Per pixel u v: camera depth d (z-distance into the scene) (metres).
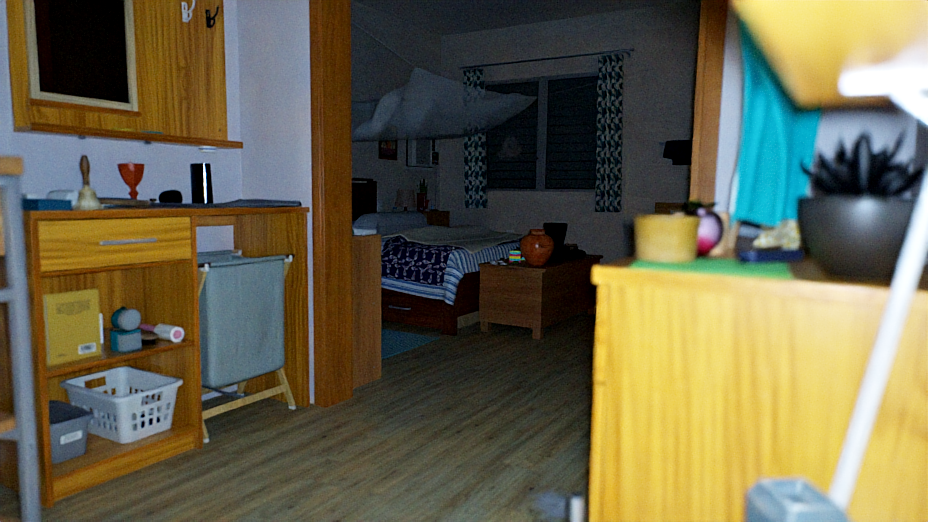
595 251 6.428
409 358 3.496
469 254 4.202
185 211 2.113
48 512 1.803
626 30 6.069
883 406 0.781
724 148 1.774
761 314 0.844
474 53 6.961
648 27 5.960
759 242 1.328
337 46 2.585
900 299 0.730
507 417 2.602
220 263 2.294
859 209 0.801
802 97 0.443
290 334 2.696
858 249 0.816
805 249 1.324
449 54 7.130
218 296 2.306
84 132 2.147
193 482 1.992
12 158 1.168
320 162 2.570
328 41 2.539
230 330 2.364
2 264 1.837
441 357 3.527
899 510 0.783
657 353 0.922
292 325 2.684
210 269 2.270
